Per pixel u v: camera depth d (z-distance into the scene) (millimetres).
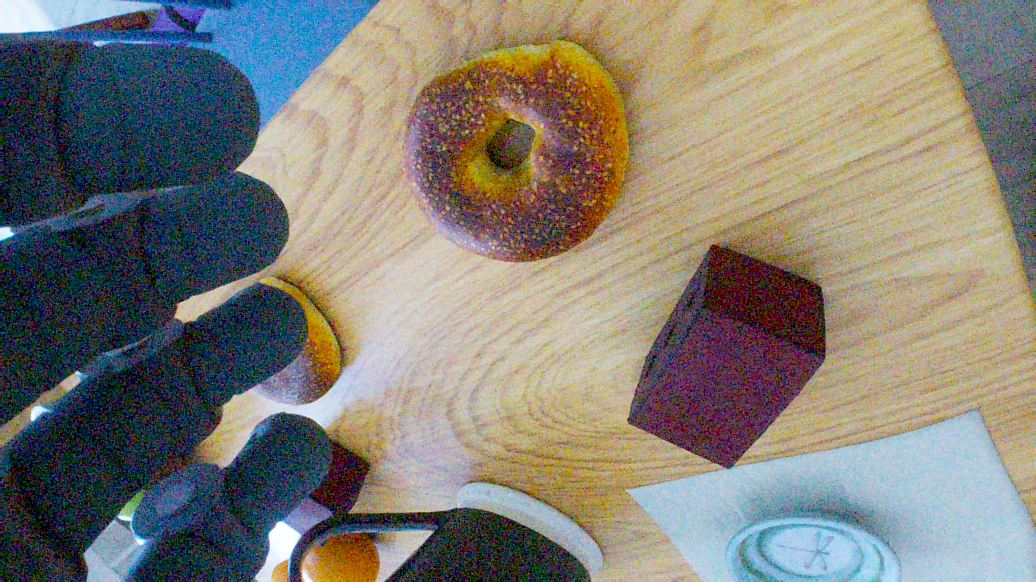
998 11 673
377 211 302
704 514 336
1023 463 238
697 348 212
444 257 302
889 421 255
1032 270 833
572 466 358
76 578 61
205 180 57
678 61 207
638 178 238
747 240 235
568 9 211
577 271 275
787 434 282
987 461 245
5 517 53
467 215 244
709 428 232
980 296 209
